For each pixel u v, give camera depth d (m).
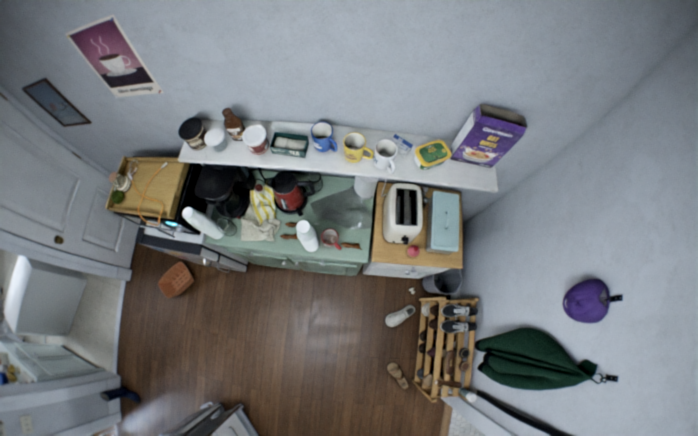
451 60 0.708
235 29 0.654
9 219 0.838
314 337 2.042
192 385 1.844
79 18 0.480
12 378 0.844
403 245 1.405
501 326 1.355
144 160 1.209
